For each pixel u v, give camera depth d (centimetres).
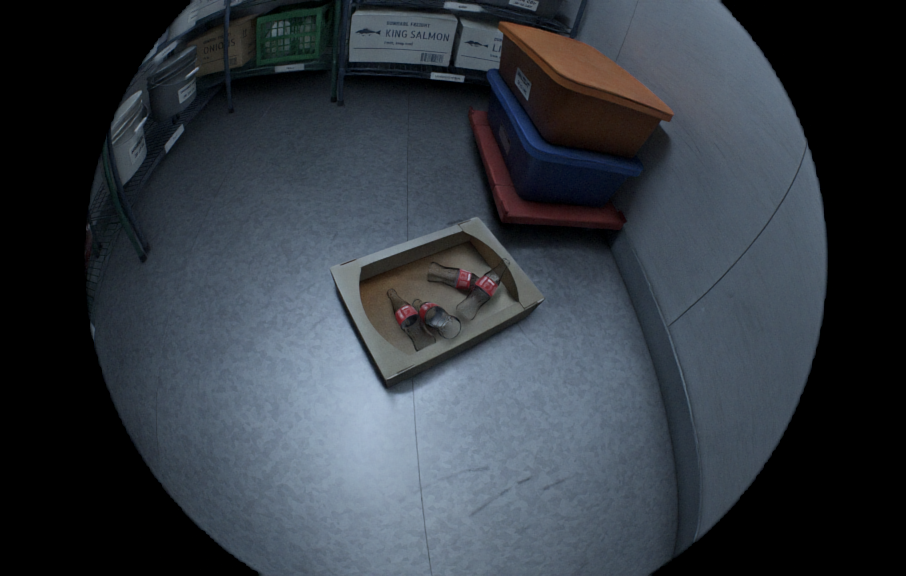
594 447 68.0
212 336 66.8
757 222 51.2
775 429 32.5
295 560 38.2
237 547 33.2
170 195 90.4
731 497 35.6
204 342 65.2
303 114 132.0
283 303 77.5
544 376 78.5
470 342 75.3
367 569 41.9
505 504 57.4
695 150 70.6
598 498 59.1
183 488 37.8
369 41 124.7
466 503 56.7
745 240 55.5
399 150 123.9
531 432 69.1
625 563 44.1
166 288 69.9
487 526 53.6
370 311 81.0
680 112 73.8
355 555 43.9
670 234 83.4
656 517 53.9
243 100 136.9
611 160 83.9
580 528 53.8
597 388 78.3
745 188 54.3
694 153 71.2
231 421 56.0
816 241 29.9
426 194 110.8
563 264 102.7
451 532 51.8
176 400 53.1
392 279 87.9
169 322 64.6
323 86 152.3
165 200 88.5
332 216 97.8
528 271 98.3
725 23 40.3
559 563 47.0
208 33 97.6
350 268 77.2
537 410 72.7
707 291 68.5
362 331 68.2
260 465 52.0
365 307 81.4
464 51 136.7
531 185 91.1
